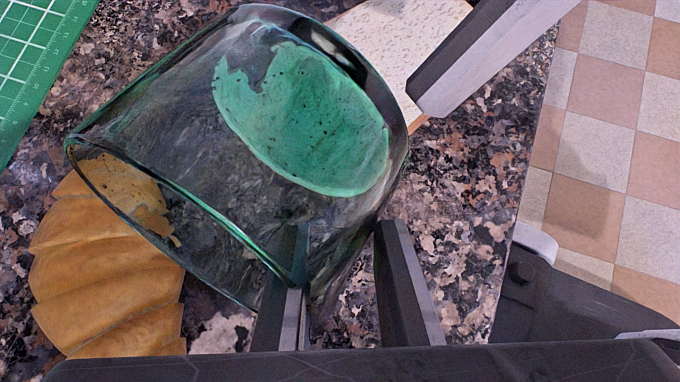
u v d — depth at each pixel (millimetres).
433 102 94
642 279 1106
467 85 100
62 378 62
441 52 91
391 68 248
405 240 115
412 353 64
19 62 267
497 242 236
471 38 87
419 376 61
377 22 256
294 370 62
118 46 272
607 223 1146
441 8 258
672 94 1247
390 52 250
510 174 246
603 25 1312
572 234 1139
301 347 88
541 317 921
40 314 181
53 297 178
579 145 1207
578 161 1194
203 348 222
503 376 60
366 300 228
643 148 1203
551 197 1167
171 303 201
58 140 255
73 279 181
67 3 278
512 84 262
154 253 193
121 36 274
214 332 224
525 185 1177
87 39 273
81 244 186
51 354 222
